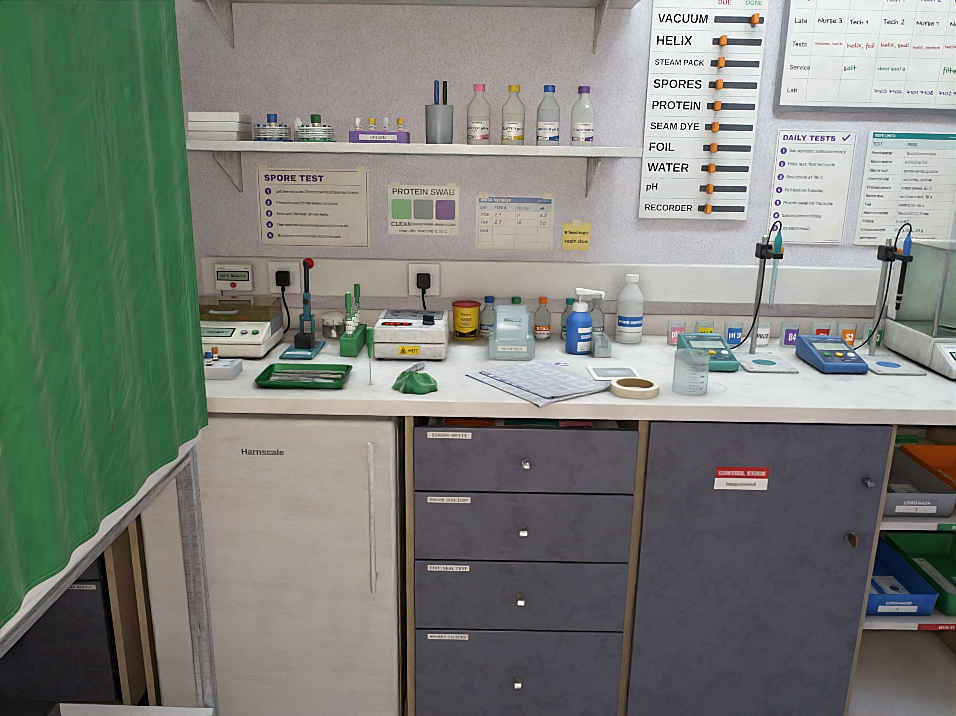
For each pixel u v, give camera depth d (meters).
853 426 1.565
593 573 1.656
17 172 0.895
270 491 1.621
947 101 1.975
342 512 1.632
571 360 1.865
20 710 1.388
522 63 1.968
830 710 1.744
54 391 0.984
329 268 2.064
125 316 1.171
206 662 1.613
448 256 2.099
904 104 1.978
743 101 1.977
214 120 1.823
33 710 1.389
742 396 1.609
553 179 2.043
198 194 2.059
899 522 1.675
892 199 2.046
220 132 1.829
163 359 1.294
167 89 1.293
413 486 1.626
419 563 1.653
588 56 1.963
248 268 2.048
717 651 1.705
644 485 1.612
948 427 2.085
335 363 1.804
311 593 1.684
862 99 1.975
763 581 1.659
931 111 1.982
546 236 2.079
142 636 1.727
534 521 1.625
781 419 1.556
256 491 1.621
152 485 1.298
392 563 1.664
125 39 1.144
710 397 1.598
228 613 1.698
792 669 1.716
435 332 1.811
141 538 1.683
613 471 1.594
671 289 2.073
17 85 0.890
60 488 0.994
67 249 1.010
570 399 1.570
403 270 2.064
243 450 1.597
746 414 1.553
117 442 1.151
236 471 1.609
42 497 0.947
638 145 2.019
